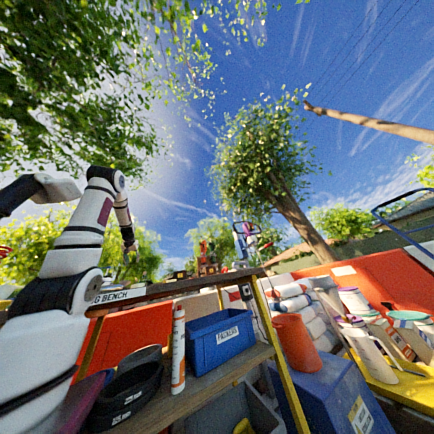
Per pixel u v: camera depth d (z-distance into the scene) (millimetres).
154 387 406
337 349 946
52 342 206
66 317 237
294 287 1190
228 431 528
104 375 269
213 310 1169
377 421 485
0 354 175
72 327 233
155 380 415
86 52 2994
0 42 3308
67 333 225
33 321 210
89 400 203
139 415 341
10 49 3384
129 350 822
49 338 206
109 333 839
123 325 892
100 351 775
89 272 291
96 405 356
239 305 1289
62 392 203
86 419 337
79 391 228
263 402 513
